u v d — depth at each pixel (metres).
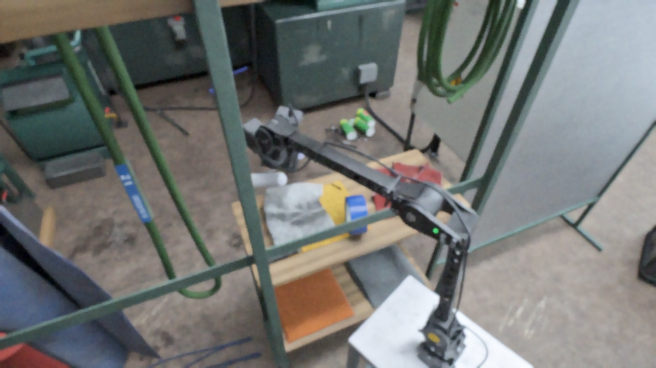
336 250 1.076
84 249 2.075
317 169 2.531
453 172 2.500
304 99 2.834
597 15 0.994
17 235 0.650
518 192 1.536
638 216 2.212
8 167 2.156
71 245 2.095
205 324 1.763
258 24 2.767
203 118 2.971
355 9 2.506
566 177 1.628
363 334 1.071
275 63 2.617
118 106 3.109
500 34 0.752
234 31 3.210
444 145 2.705
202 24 0.463
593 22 1.006
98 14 0.437
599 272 1.943
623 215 2.219
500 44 0.796
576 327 1.734
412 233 1.118
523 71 1.029
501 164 0.988
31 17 0.414
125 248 2.078
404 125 2.882
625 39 1.117
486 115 1.098
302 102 2.846
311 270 1.030
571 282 1.903
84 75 0.537
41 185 2.442
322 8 2.456
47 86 2.199
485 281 1.914
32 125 2.266
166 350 1.677
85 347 0.886
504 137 0.933
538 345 1.678
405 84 3.322
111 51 0.524
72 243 2.104
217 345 1.692
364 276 1.547
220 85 0.527
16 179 2.223
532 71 0.804
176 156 2.641
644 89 1.375
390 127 2.819
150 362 1.639
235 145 0.607
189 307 1.825
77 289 0.752
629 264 1.975
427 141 2.739
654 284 1.874
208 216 2.241
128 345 1.025
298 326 1.395
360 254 1.075
